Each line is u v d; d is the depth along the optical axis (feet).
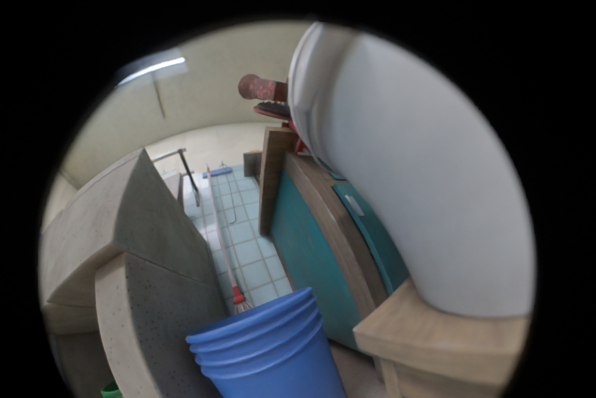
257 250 2.497
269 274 2.432
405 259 0.336
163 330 0.514
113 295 0.306
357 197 0.909
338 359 1.449
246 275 2.326
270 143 0.853
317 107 0.205
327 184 0.932
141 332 0.353
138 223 0.492
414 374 0.209
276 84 0.432
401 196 0.207
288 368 0.476
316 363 0.559
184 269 1.069
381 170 0.214
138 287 0.428
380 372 0.758
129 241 0.408
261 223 2.170
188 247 1.312
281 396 0.430
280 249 2.266
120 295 0.322
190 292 1.052
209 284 1.728
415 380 0.203
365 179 0.293
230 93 2.368
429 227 0.173
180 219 1.212
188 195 2.434
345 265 0.890
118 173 0.335
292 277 2.181
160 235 0.749
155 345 0.405
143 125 1.612
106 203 0.288
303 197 1.053
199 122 3.060
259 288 2.322
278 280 2.443
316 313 0.688
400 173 0.174
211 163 2.848
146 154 0.489
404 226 0.249
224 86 1.963
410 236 0.244
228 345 0.423
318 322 0.714
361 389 0.811
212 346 0.438
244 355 0.436
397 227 0.283
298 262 1.722
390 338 0.263
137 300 0.397
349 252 0.810
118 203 0.319
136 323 0.344
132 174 0.387
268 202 1.703
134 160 0.388
